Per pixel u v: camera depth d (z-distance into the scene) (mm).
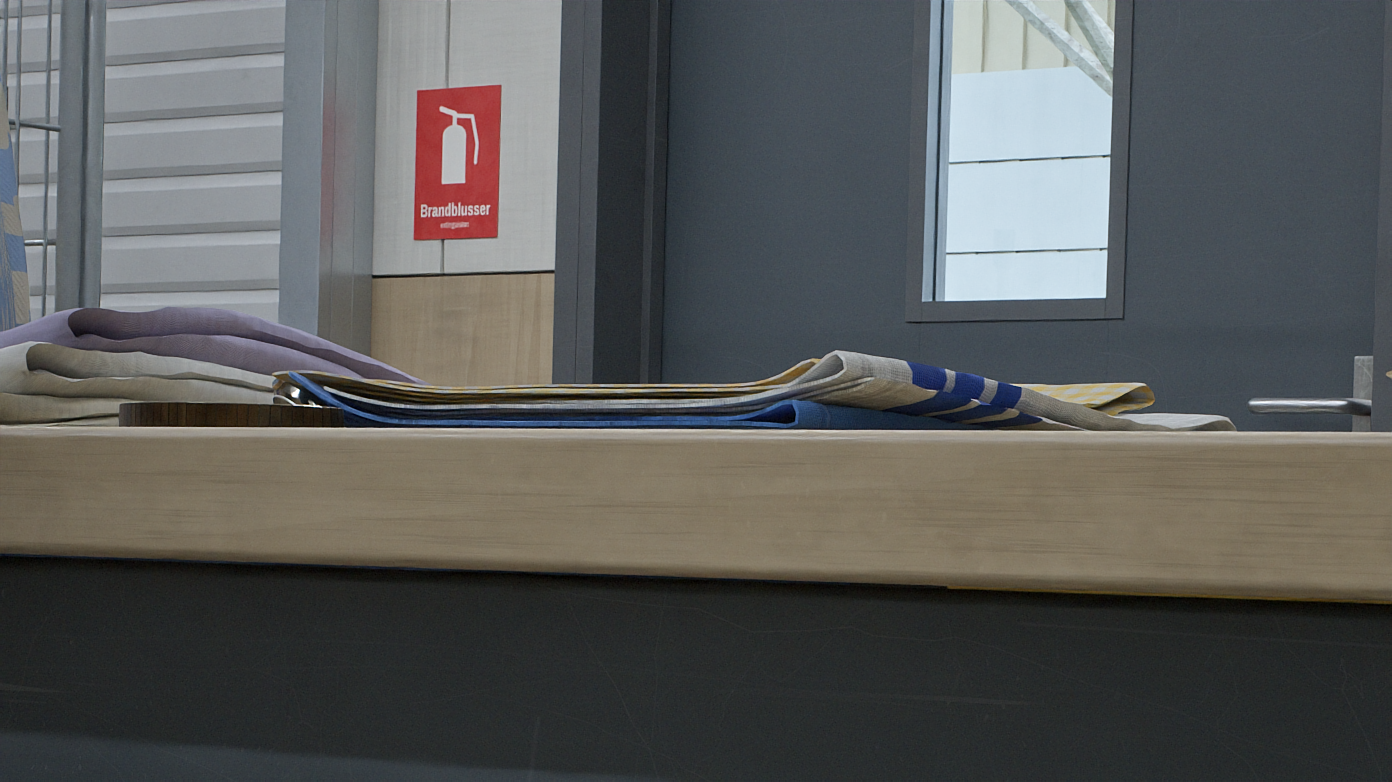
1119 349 4391
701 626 774
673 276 4786
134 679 874
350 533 791
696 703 775
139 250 5100
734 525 730
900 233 4575
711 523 734
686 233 4773
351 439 791
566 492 756
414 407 877
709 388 843
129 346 1105
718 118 4739
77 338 1087
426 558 779
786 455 723
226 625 856
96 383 1090
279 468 804
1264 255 4273
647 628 782
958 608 736
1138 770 712
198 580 861
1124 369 4387
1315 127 4232
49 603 891
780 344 4686
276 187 4944
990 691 731
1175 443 671
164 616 868
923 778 741
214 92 5010
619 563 748
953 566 700
